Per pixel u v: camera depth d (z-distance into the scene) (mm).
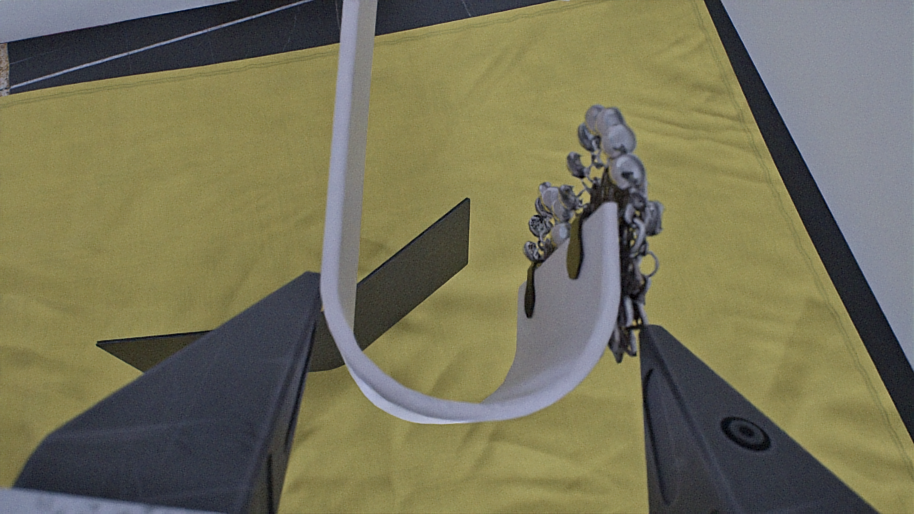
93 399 407
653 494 115
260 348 103
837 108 427
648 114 487
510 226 452
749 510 90
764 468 99
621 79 500
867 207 419
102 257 446
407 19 526
